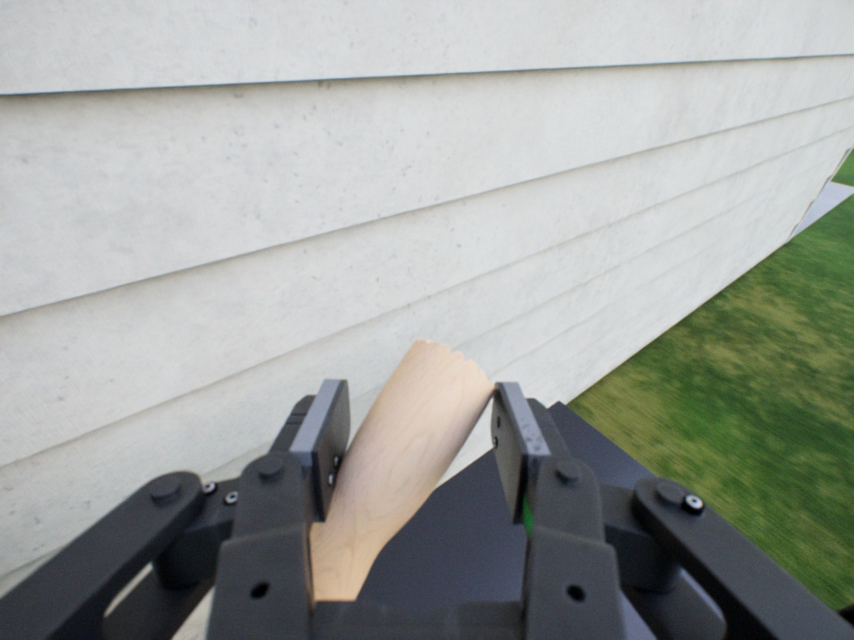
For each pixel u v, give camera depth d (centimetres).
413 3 43.3
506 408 10.7
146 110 35.1
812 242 297.6
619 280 127.3
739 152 132.1
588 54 63.3
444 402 10.9
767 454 147.8
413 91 49.8
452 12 46.5
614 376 176.7
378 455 10.4
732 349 195.0
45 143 32.2
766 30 97.3
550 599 5.3
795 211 251.1
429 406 10.8
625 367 181.6
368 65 43.3
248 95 39.3
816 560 118.9
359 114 46.9
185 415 54.2
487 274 81.1
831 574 116.0
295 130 43.4
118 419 47.2
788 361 189.7
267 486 7.7
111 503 53.3
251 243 45.9
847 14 126.7
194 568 7.7
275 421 64.3
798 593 5.9
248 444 63.0
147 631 7.0
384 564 39.0
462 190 62.1
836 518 129.4
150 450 53.3
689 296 196.5
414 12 43.8
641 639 35.2
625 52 68.6
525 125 64.2
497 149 62.8
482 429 122.6
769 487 137.2
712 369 183.0
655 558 7.5
